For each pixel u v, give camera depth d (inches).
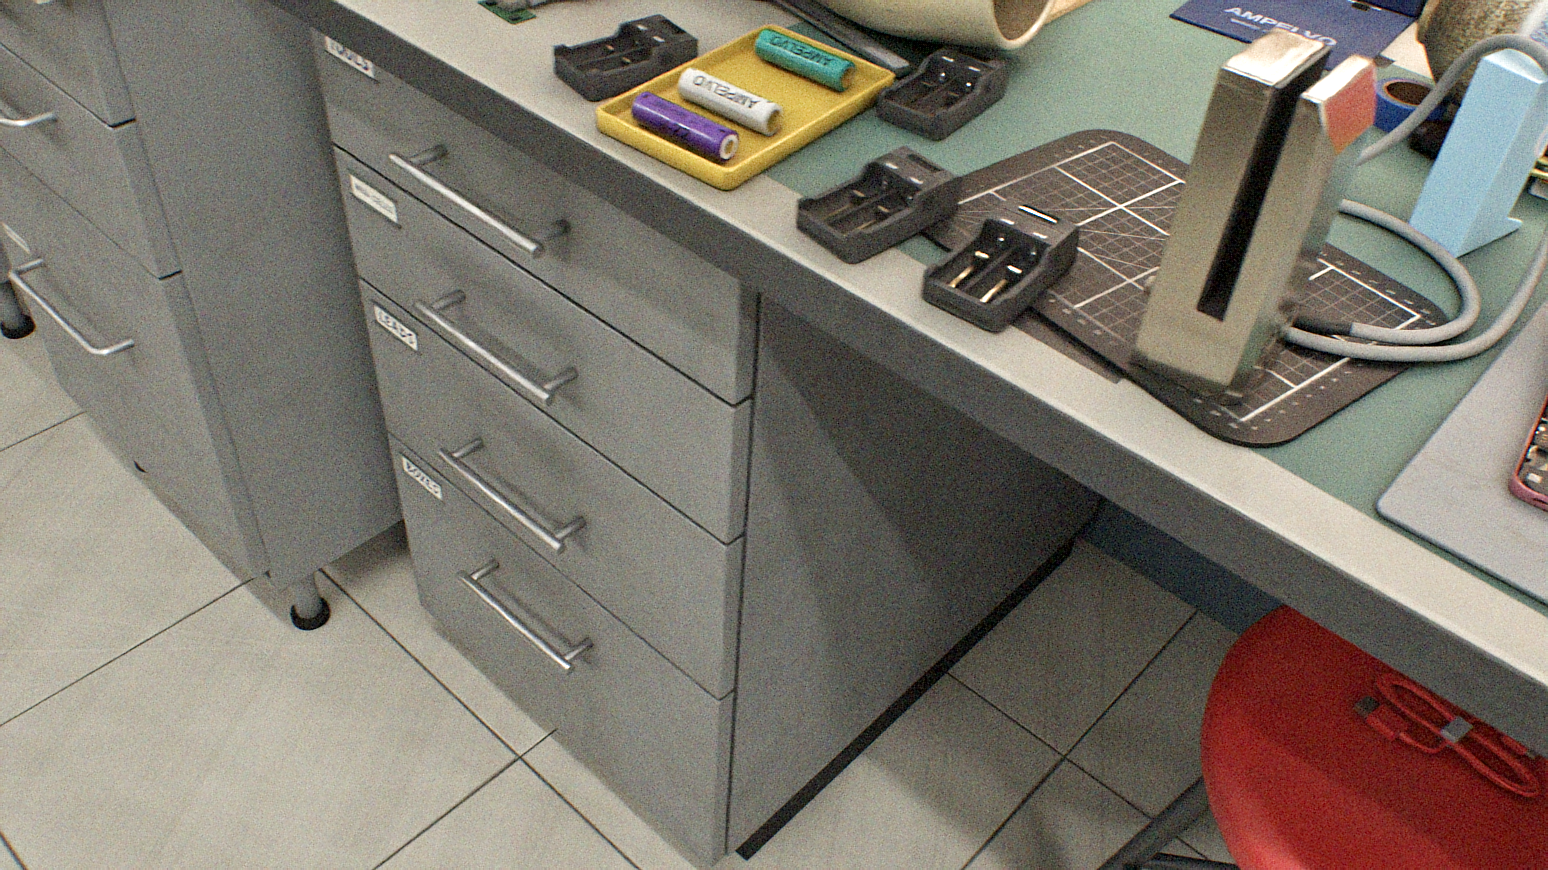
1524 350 24.60
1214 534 21.63
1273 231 20.60
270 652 55.80
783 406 33.39
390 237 40.23
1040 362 23.77
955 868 49.93
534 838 49.92
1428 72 33.65
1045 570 60.56
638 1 34.36
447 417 43.62
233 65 40.25
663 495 36.08
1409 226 27.40
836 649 44.59
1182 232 21.69
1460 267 26.33
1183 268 22.01
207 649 55.74
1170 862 43.82
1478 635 19.41
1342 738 31.40
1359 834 29.50
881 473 40.09
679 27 31.36
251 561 51.25
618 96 30.42
